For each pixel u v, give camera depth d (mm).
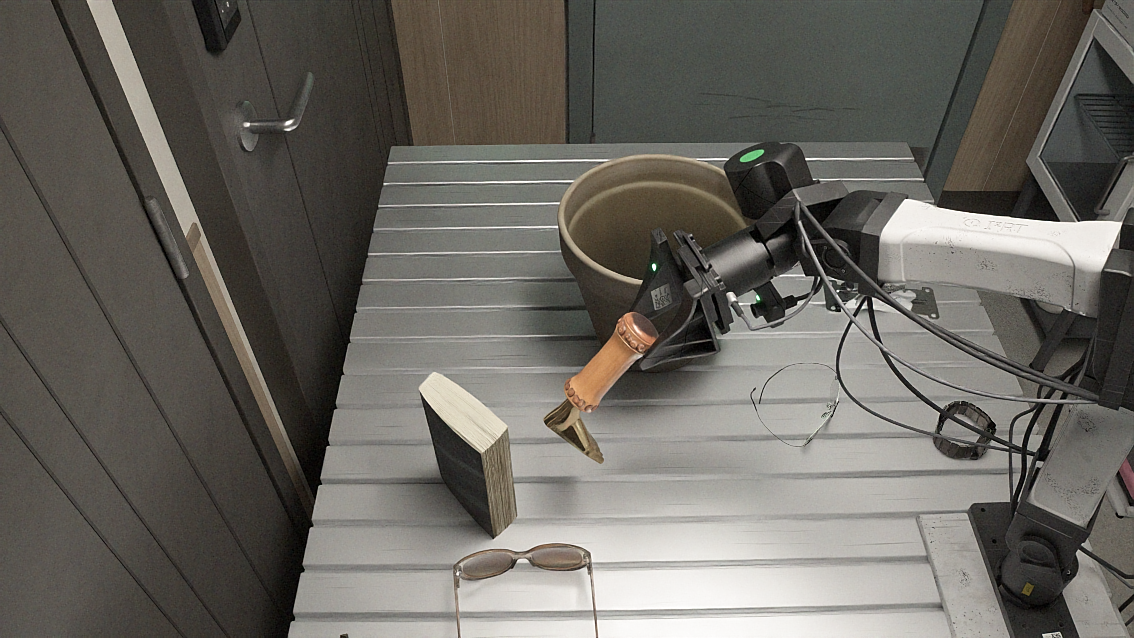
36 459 664
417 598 931
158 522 867
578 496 1017
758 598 929
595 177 1101
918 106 2210
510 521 988
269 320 1213
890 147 1485
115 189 784
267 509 1184
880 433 1077
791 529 985
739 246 818
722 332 851
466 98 2236
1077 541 792
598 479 1041
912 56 2104
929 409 1100
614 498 1015
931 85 2164
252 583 1125
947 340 701
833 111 2225
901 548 967
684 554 965
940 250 709
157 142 966
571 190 1068
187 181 1032
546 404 1117
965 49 2087
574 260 1002
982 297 2281
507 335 1191
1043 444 835
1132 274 598
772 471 1039
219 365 1022
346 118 1598
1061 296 661
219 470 1022
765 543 974
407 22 2079
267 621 1179
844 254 740
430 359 1162
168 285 892
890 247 729
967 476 1031
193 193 1045
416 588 939
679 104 2214
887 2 2001
